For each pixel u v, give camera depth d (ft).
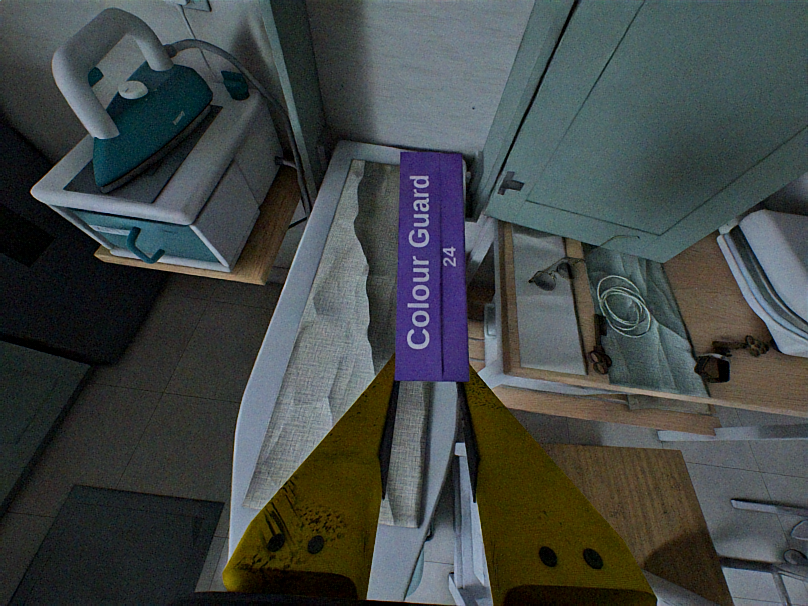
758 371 1.897
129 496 3.436
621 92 1.375
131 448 3.672
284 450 1.288
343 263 1.768
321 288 1.677
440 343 0.440
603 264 2.183
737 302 2.146
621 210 1.906
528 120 1.573
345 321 1.596
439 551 3.497
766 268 1.739
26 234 2.874
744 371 1.887
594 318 1.933
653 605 0.234
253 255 2.121
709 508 3.993
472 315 4.065
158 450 3.690
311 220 1.908
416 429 1.376
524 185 1.917
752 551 3.809
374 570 1.138
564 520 0.279
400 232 0.483
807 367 1.947
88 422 3.756
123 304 3.993
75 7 1.889
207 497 3.520
